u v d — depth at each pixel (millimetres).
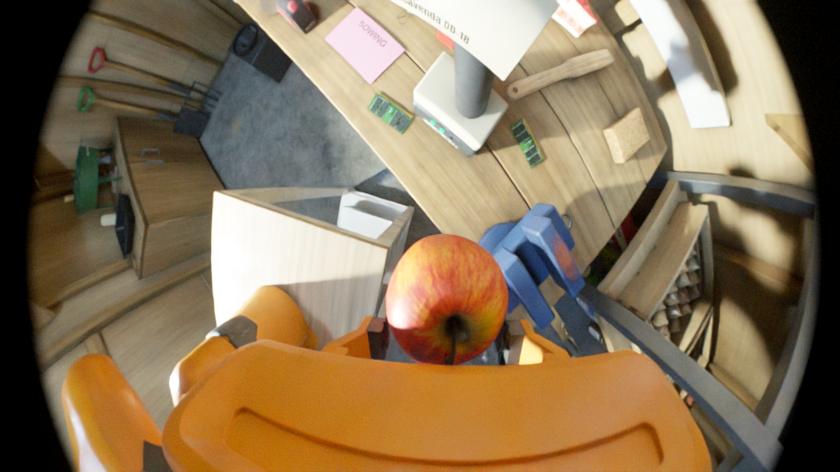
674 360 169
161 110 717
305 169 1187
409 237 1272
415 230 1264
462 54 138
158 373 508
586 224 351
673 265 269
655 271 305
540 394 64
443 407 64
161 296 704
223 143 1129
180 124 867
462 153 330
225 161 1158
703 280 363
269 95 1076
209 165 1102
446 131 287
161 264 720
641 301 304
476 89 178
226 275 352
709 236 242
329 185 1210
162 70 547
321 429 55
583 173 331
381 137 326
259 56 784
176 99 777
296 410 59
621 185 332
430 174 338
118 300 421
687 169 296
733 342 242
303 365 79
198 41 667
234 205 322
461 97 204
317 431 54
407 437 55
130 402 68
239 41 728
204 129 1093
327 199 1227
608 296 360
